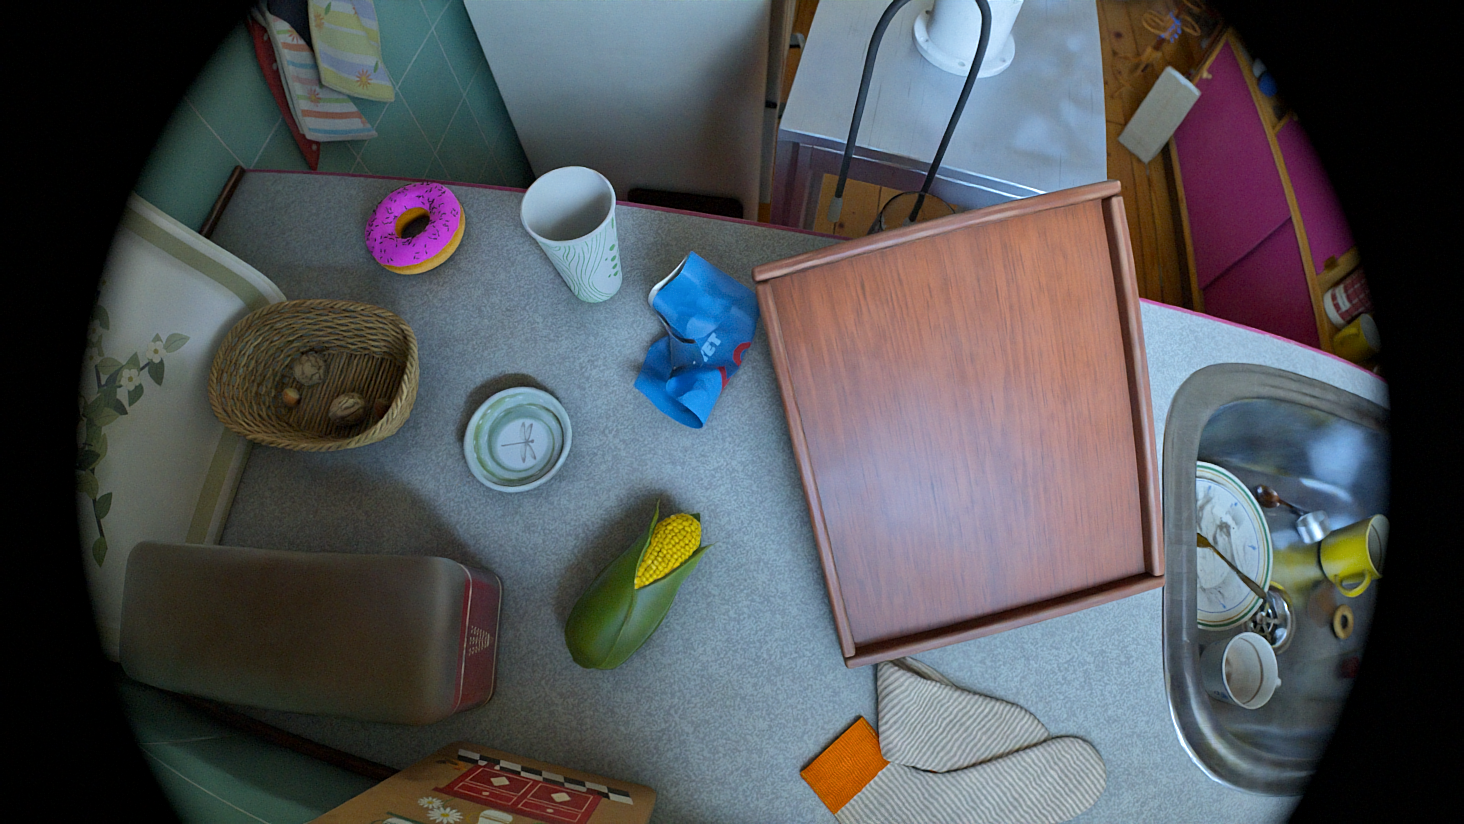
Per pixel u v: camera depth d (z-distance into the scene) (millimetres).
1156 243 1554
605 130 1183
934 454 423
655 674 464
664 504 503
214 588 371
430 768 378
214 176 578
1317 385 537
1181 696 455
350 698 353
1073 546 436
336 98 705
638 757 446
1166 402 532
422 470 511
